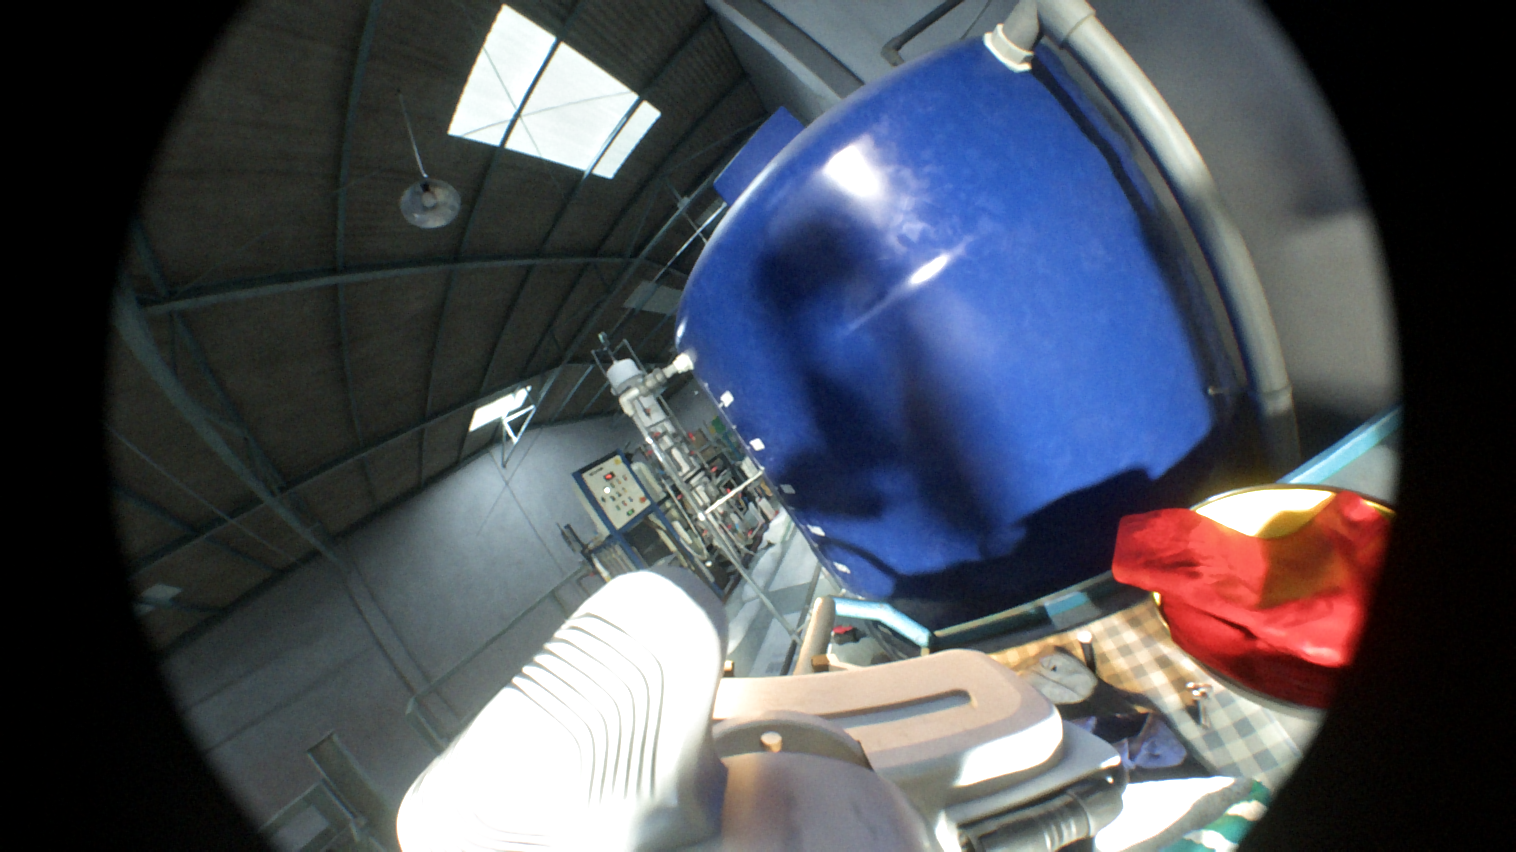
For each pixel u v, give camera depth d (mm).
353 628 3929
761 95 3783
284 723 2110
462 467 7795
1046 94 277
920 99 301
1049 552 371
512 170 2549
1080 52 199
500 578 7165
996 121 289
